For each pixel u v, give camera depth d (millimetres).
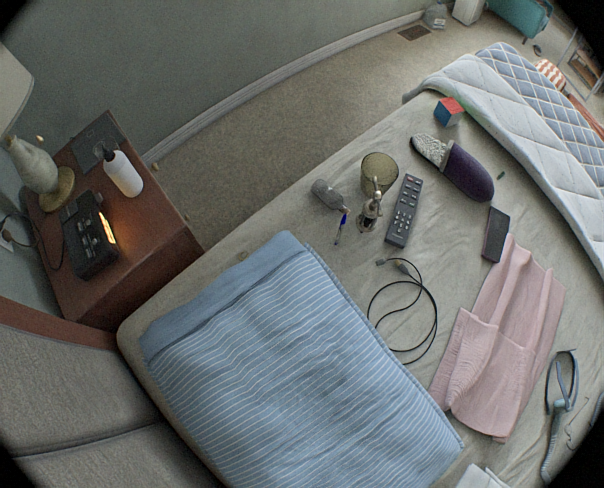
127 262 720
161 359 552
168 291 700
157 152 1533
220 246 741
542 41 2294
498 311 642
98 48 870
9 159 841
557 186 761
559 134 869
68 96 922
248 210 1470
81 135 861
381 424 471
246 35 1338
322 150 1583
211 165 1560
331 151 1581
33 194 802
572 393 556
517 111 870
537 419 547
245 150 1588
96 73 950
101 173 815
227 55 1370
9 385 242
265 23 1344
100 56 904
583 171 788
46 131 944
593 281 674
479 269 704
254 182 1521
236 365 513
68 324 571
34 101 804
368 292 690
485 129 864
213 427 468
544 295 645
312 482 429
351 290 692
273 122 1651
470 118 878
